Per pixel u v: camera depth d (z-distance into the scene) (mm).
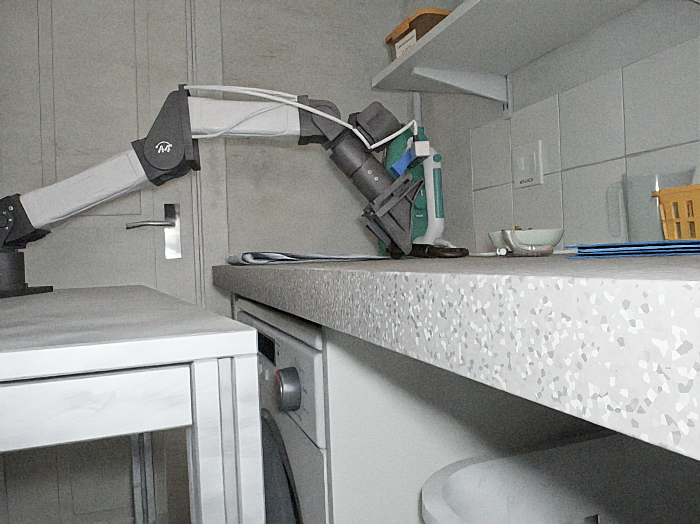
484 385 599
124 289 929
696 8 761
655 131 832
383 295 284
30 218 824
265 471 731
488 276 194
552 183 1057
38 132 1378
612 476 592
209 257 1450
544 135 1073
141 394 308
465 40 966
